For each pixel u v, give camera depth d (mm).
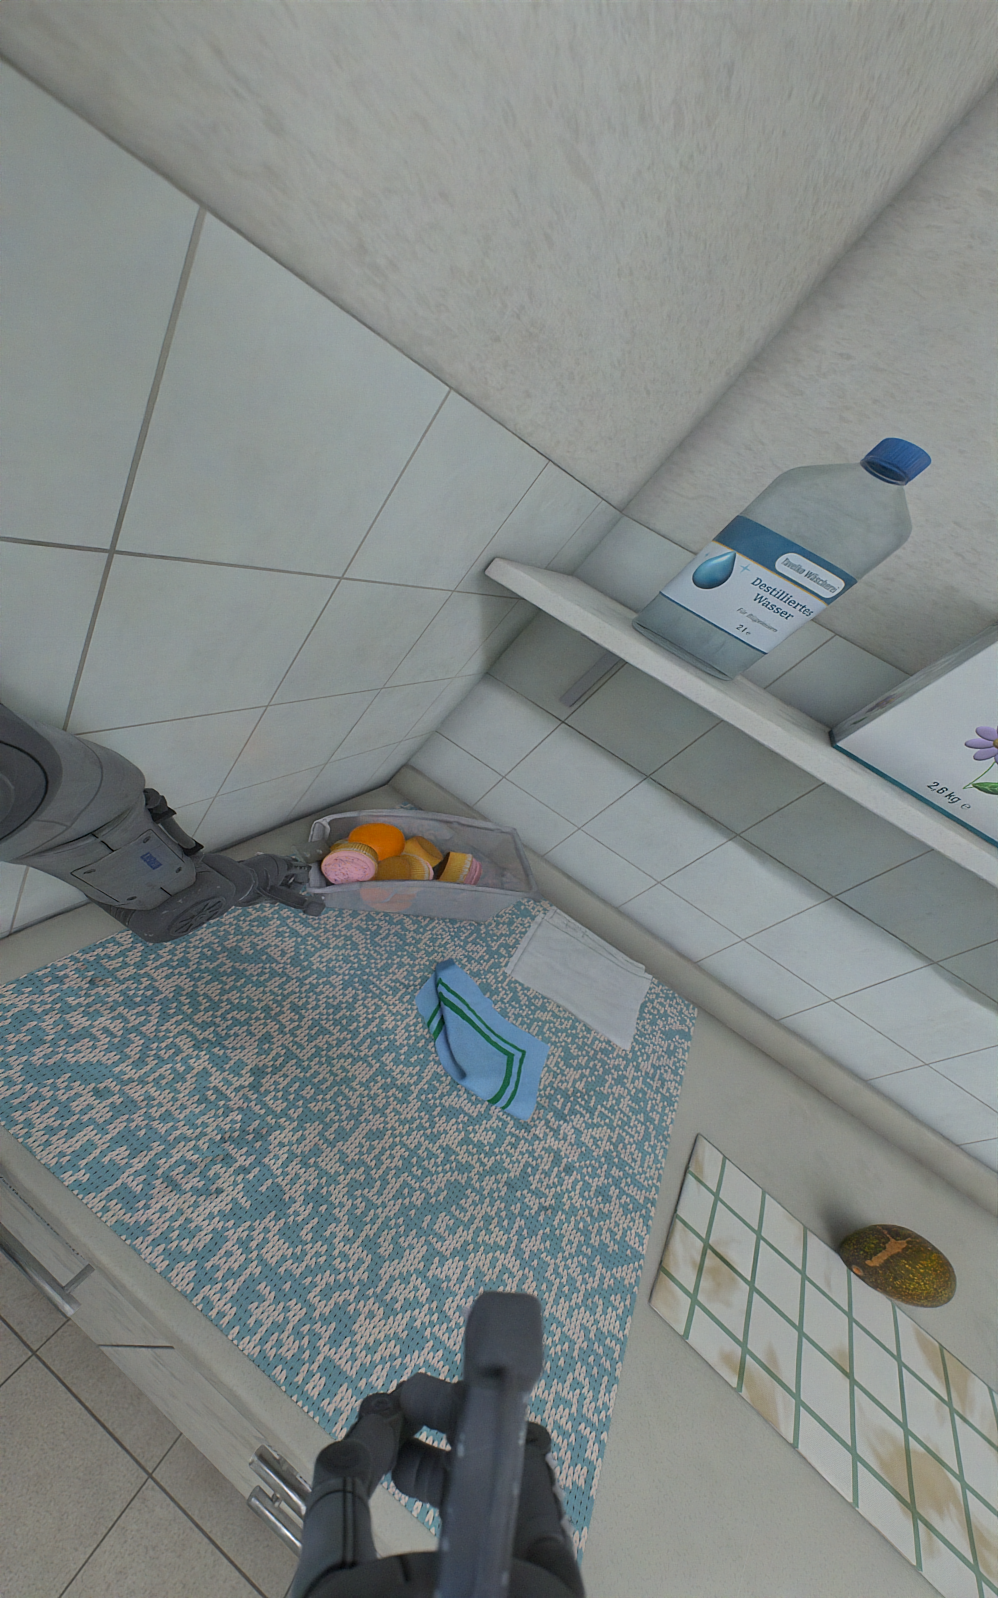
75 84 140
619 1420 393
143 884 285
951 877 632
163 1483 739
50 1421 737
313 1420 328
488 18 184
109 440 206
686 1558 353
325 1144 446
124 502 230
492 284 270
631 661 475
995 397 482
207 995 499
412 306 252
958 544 528
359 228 211
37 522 213
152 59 145
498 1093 537
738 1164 620
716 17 236
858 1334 522
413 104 190
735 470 580
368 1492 132
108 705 323
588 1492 356
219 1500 748
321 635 414
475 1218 453
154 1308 335
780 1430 430
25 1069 397
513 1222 464
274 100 166
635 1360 426
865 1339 522
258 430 243
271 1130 437
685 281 368
